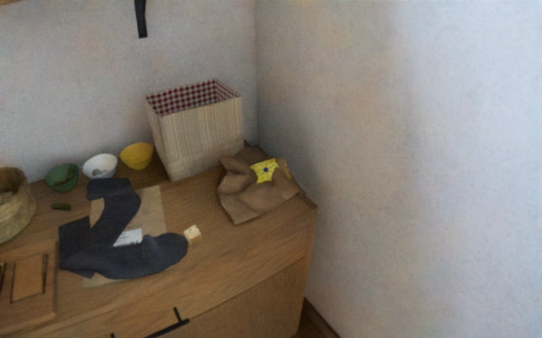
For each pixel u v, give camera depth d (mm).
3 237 409
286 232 536
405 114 472
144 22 631
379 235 587
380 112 521
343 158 644
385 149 529
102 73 642
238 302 546
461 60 361
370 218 604
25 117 558
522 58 284
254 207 565
